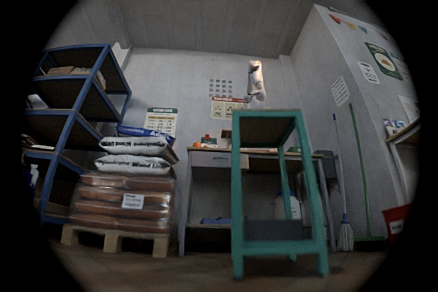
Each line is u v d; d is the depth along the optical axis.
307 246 0.704
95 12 2.301
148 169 1.443
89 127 1.499
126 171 1.417
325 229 1.818
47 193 1.020
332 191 1.801
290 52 2.989
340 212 1.645
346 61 1.660
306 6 2.260
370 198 1.307
